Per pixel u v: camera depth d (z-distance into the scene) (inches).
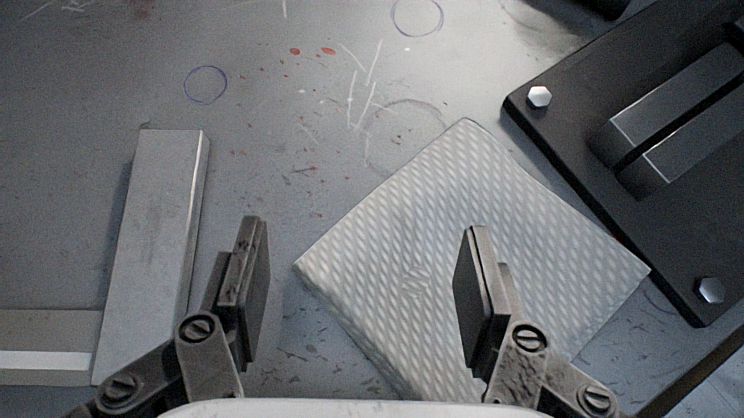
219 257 6.28
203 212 12.18
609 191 12.05
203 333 5.20
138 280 10.92
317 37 13.89
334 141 12.86
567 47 13.94
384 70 13.58
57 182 12.36
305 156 12.71
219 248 11.89
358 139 12.89
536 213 11.72
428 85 13.46
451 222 11.70
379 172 12.61
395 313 11.27
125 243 11.19
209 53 13.65
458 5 14.34
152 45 13.70
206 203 12.25
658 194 12.05
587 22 14.23
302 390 10.90
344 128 12.99
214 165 12.58
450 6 14.32
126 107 13.07
